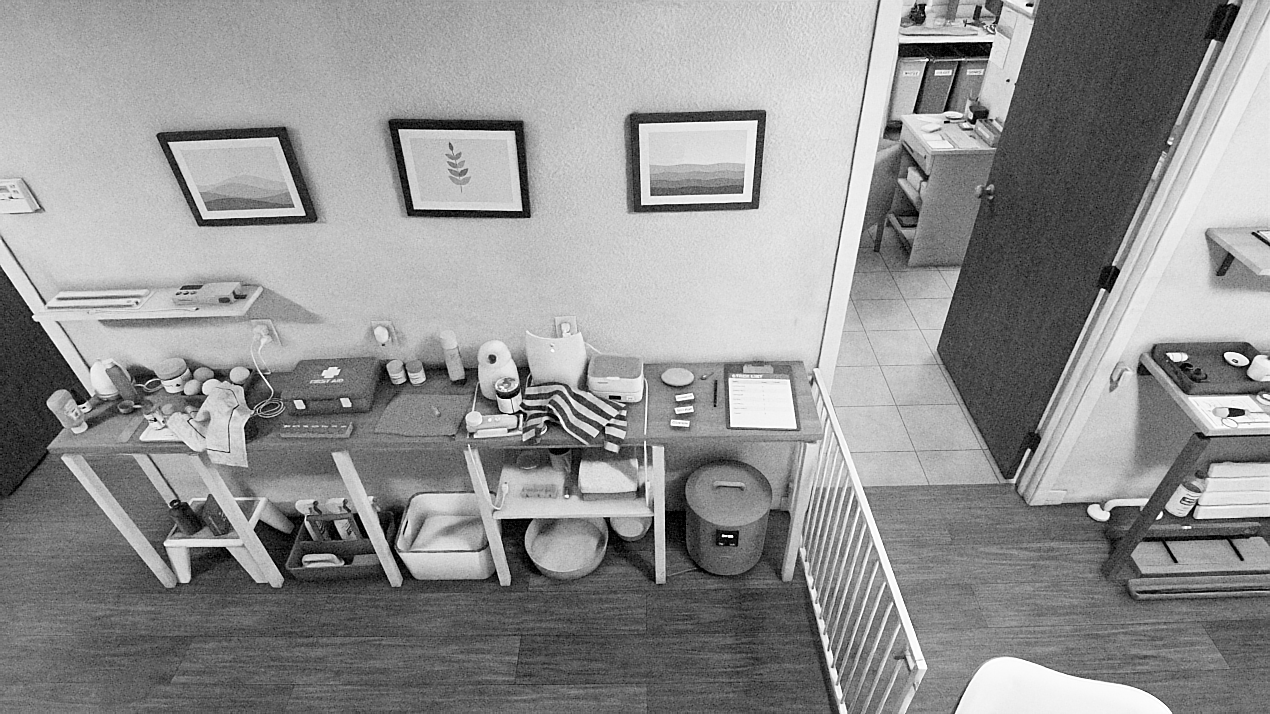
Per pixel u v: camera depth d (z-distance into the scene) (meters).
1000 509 2.840
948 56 5.497
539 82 1.791
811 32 1.709
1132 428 2.578
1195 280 2.160
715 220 2.041
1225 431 2.057
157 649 2.472
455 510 2.804
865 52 1.738
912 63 5.321
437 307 2.243
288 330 2.304
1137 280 2.163
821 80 1.783
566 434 2.132
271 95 1.811
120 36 1.715
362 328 2.298
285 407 2.270
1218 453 2.664
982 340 3.127
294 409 2.216
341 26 1.704
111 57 1.747
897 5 1.657
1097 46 2.252
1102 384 2.423
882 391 3.426
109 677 2.392
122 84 1.791
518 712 2.267
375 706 2.294
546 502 2.414
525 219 2.041
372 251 2.112
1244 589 2.490
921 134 4.008
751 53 1.742
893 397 3.390
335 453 2.182
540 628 2.499
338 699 2.316
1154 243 2.083
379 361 2.388
